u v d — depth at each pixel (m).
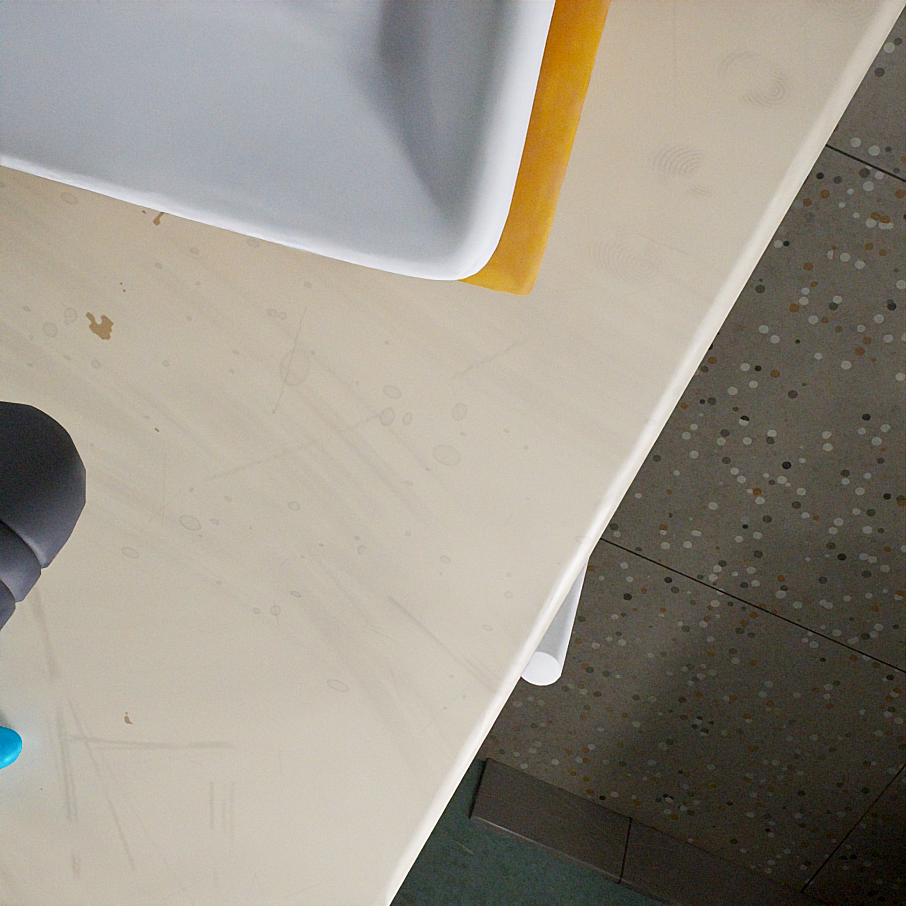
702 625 1.446
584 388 0.278
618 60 0.245
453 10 0.210
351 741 0.335
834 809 1.534
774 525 1.373
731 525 1.382
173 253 0.279
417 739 0.331
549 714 1.541
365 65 0.226
